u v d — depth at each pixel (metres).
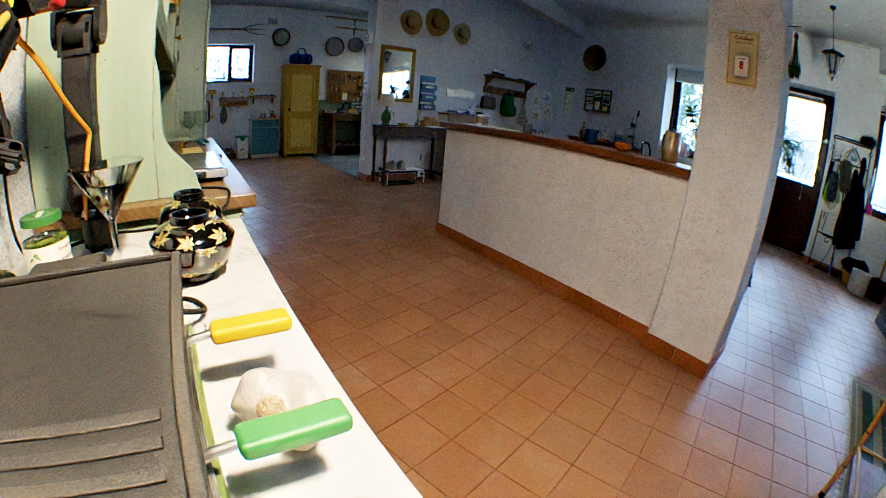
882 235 2.689
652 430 1.322
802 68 3.298
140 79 0.592
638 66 5.559
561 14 5.523
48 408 0.118
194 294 0.434
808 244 3.696
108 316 0.200
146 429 0.129
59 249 0.377
